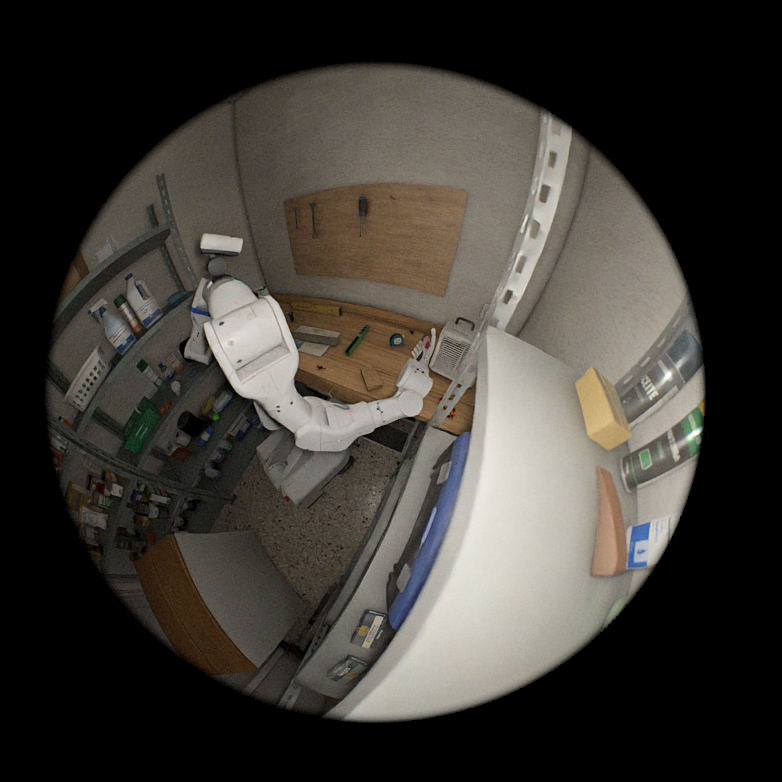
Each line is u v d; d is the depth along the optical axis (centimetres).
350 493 123.4
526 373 16.5
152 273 34.3
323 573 83.8
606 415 9.0
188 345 45.0
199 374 67.9
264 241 83.6
